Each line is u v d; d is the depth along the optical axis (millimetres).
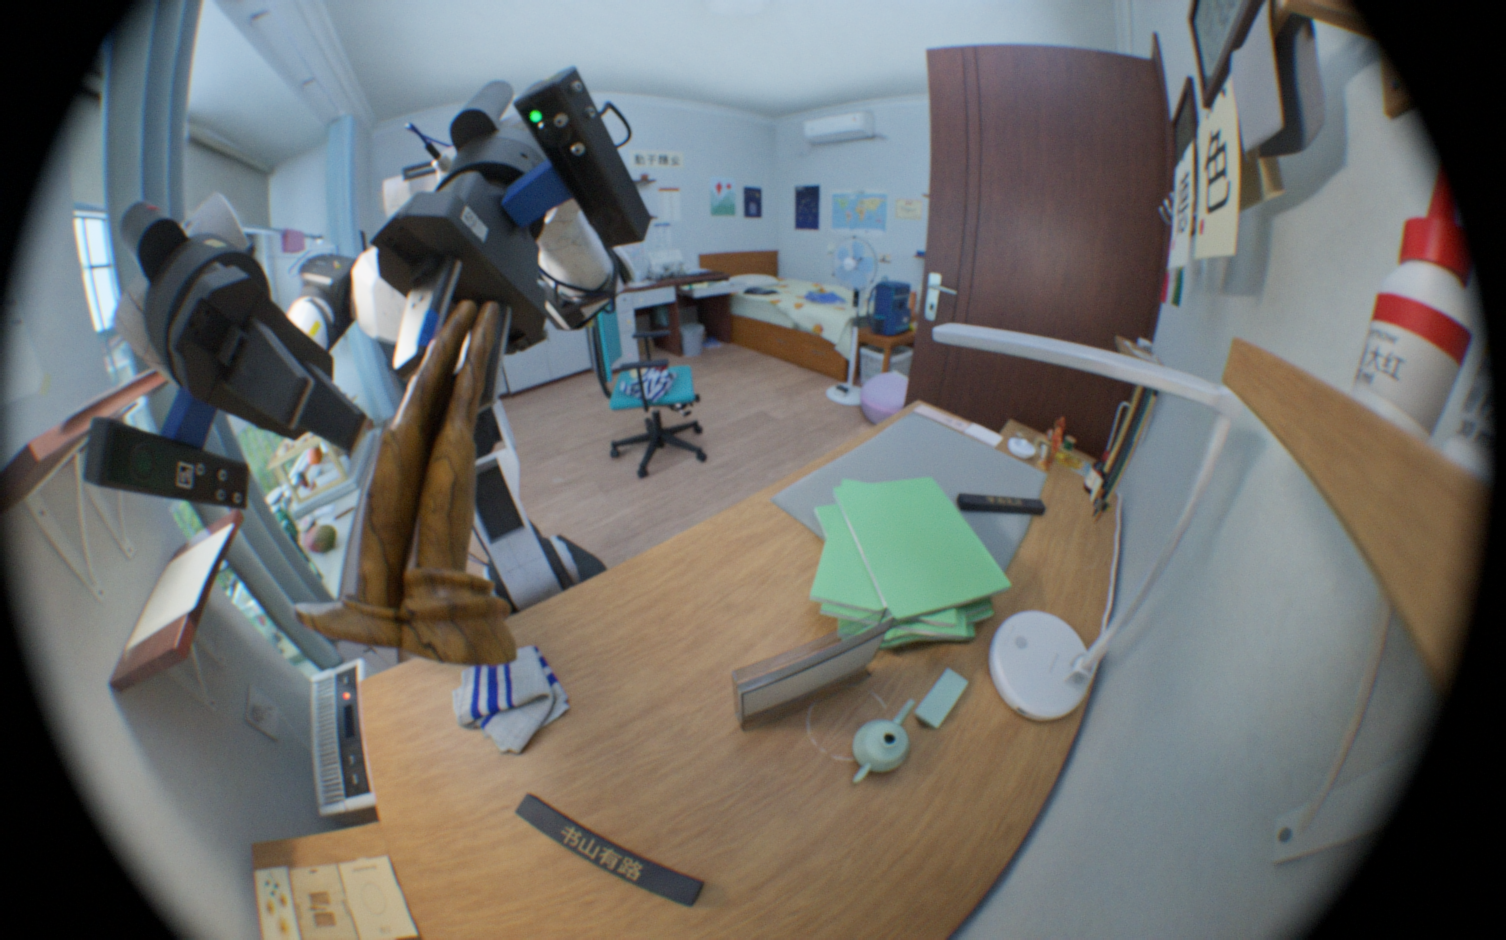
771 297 3419
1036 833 147
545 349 2915
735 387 2924
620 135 2716
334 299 330
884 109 2614
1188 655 126
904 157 2753
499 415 690
